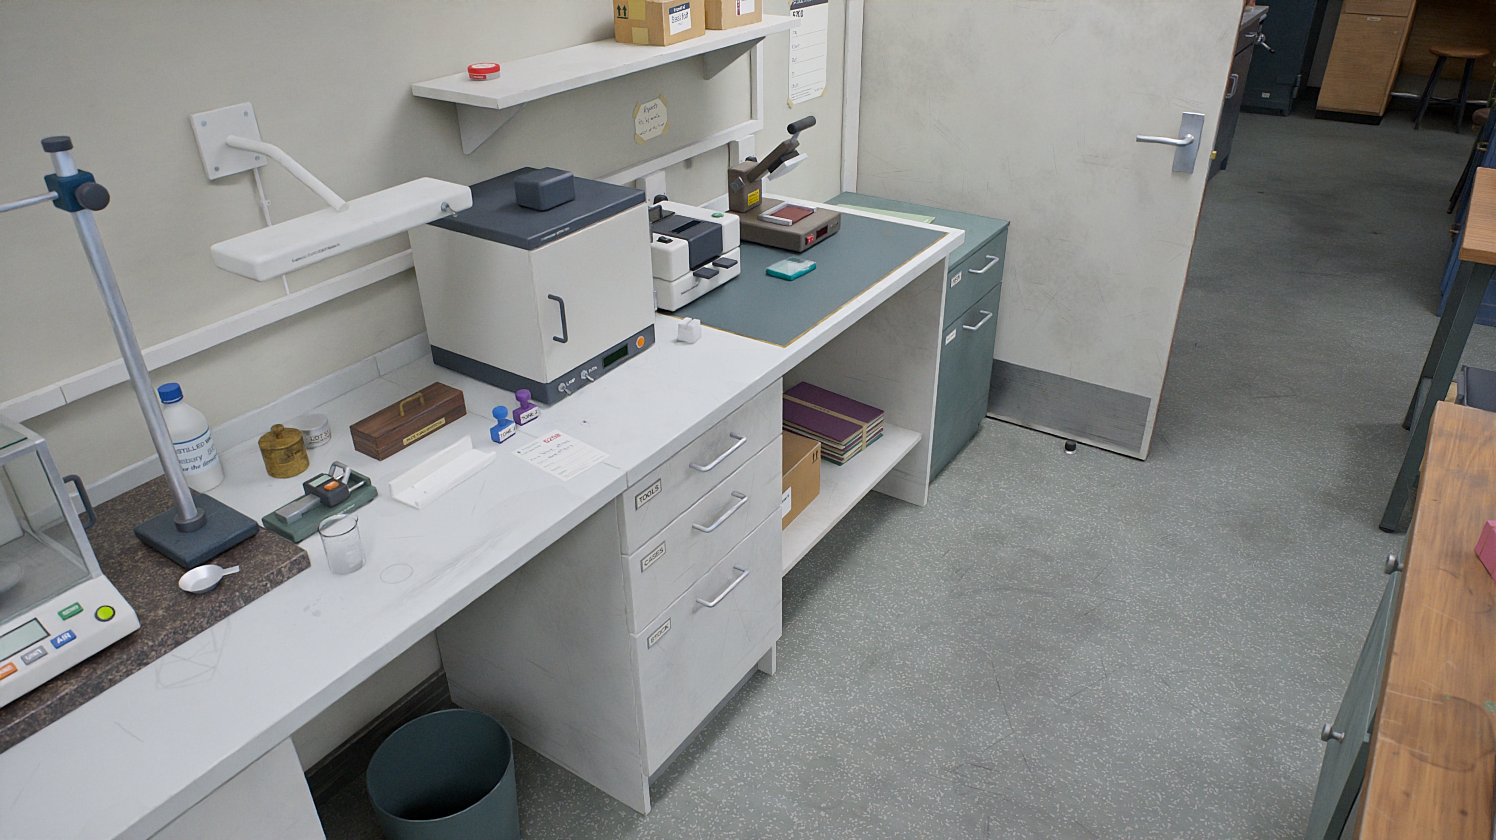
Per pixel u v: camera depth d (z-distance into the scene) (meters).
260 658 1.282
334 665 1.269
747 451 1.997
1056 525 2.946
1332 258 4.726
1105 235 2.991
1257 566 2.769
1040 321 3.225
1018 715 2.316
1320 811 1.754
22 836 1.057
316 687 1.237
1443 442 1.611
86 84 1.411
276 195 1.690
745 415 1.951
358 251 1.852
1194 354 3.887
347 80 1.741
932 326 2.750
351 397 1.881
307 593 1.392
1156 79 2.734
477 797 2.052
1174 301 2.959
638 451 1.700
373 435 1.663
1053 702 2.348
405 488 1.599
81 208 1.197
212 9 1.524
